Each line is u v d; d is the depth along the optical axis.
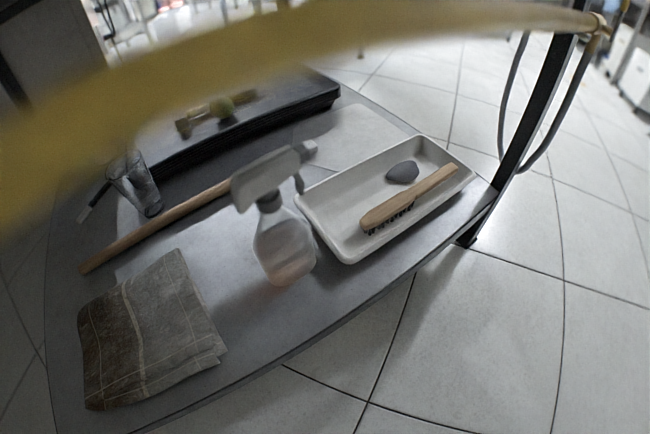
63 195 0.609
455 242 0.703
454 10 0.069
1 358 0.436
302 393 0.492
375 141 0.655
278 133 0.695
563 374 0.444
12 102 0.491
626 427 0.310
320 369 0.524
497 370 0.485
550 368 0.461
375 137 0.665
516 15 0.087
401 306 0.605
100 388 0.283
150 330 0.365
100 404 0.273
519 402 0.429
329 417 0.458
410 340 0.553
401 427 0.436
